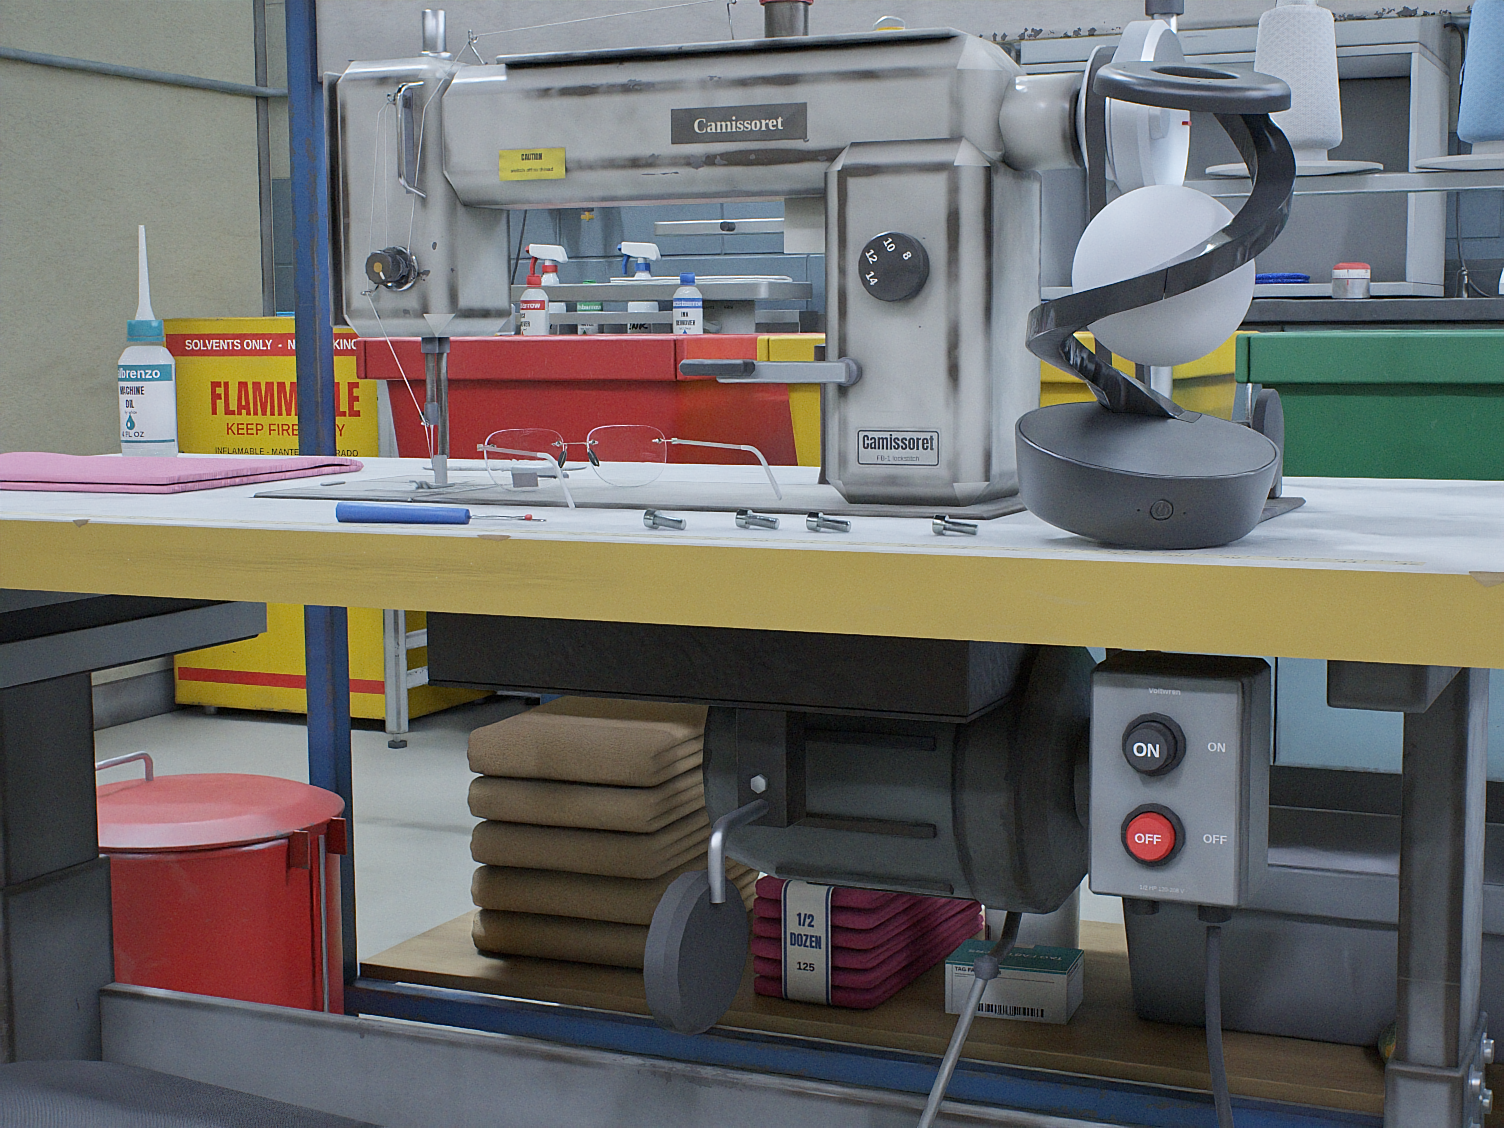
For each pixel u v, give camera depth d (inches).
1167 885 39.94
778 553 41.21
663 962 46.30
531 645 51.50
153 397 69.29
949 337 47.47
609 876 95.27
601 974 94.18
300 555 45.61
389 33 89.76
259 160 206.58
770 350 85.31
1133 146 45.91
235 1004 65.42
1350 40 150.56
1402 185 54.27
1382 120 165.67
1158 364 40.19
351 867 95.58
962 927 98.46
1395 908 81.64
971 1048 85.04
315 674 94.00
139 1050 66.79
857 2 81.52
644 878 94.01
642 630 50.27
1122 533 39.74
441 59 53.56
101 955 67.28
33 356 180.62
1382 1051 80.80
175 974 80.97
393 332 54.22
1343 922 83.19
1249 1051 83.65
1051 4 78.59
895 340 47.98
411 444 93.48
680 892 47.15
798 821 50.34
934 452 47.86
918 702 47.71
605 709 100.69
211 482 56.93
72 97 183.60
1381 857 91.76
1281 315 145.76
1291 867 83.29
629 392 88.77
